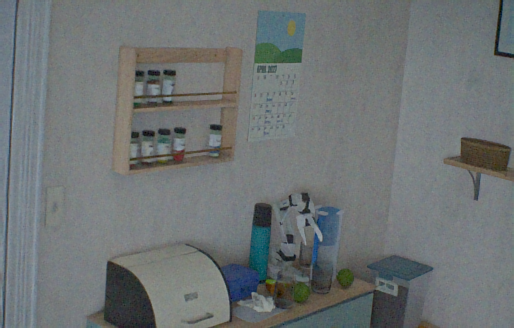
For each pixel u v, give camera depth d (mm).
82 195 2952
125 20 2971
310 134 3872
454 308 4284
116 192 3067
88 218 2988
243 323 3122
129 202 3121
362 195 4274
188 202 3353
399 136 4425
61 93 2817
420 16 4306
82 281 3012
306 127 3842
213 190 3449
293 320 3269
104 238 3058
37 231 2804
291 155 3793
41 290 2881
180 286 2975
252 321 3145
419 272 4177
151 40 3076
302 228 3494
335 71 3939
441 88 4258
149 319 2851
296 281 3447
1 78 2686
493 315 4152
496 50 4045
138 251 3193
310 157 3900
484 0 4084
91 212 2994
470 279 4220
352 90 4065
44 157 2806
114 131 3007
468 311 4236
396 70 4328
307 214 3497
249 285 3361
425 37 4296
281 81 3652
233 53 3346
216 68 3350
